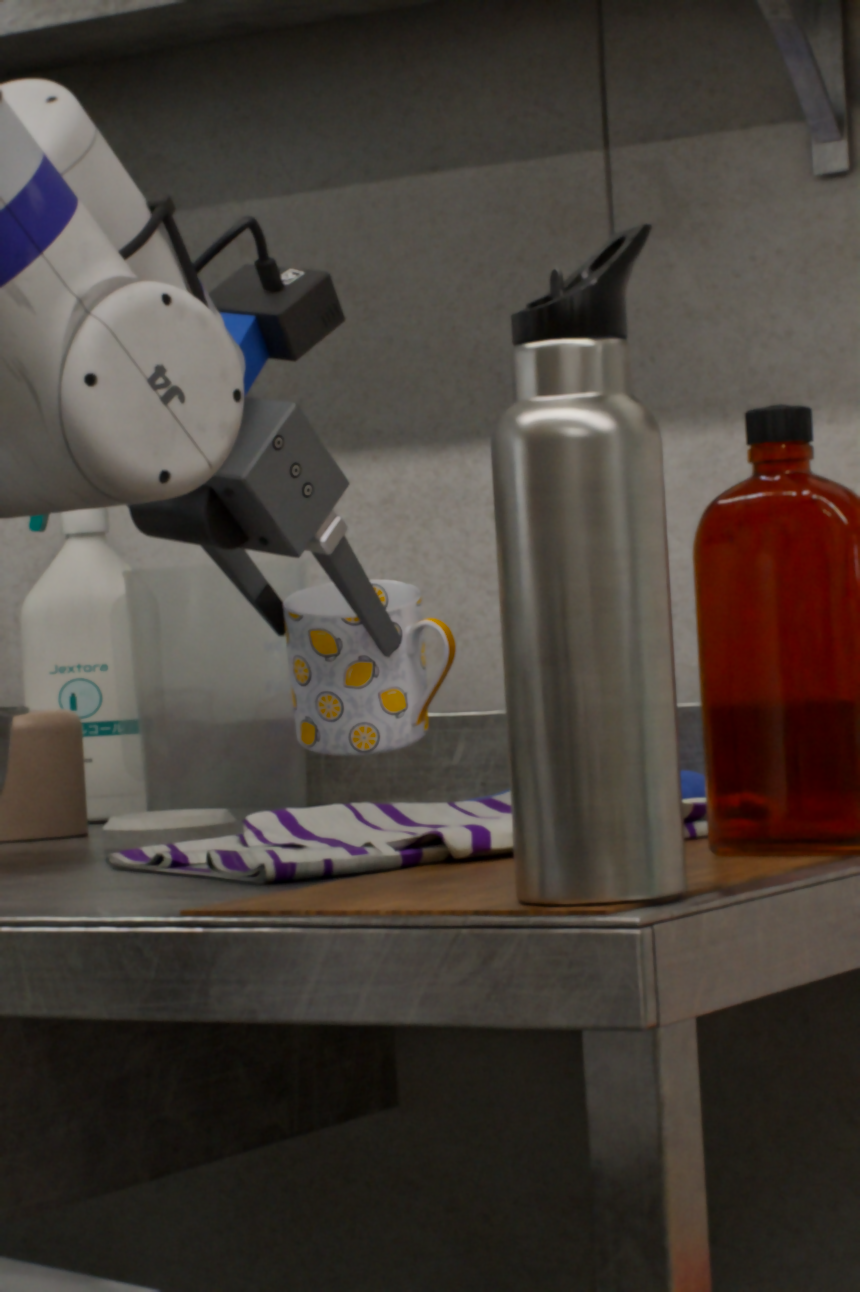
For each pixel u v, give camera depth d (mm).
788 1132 2065
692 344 2081
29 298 1401
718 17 2063
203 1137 1914
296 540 1709
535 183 2139
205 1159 1915
